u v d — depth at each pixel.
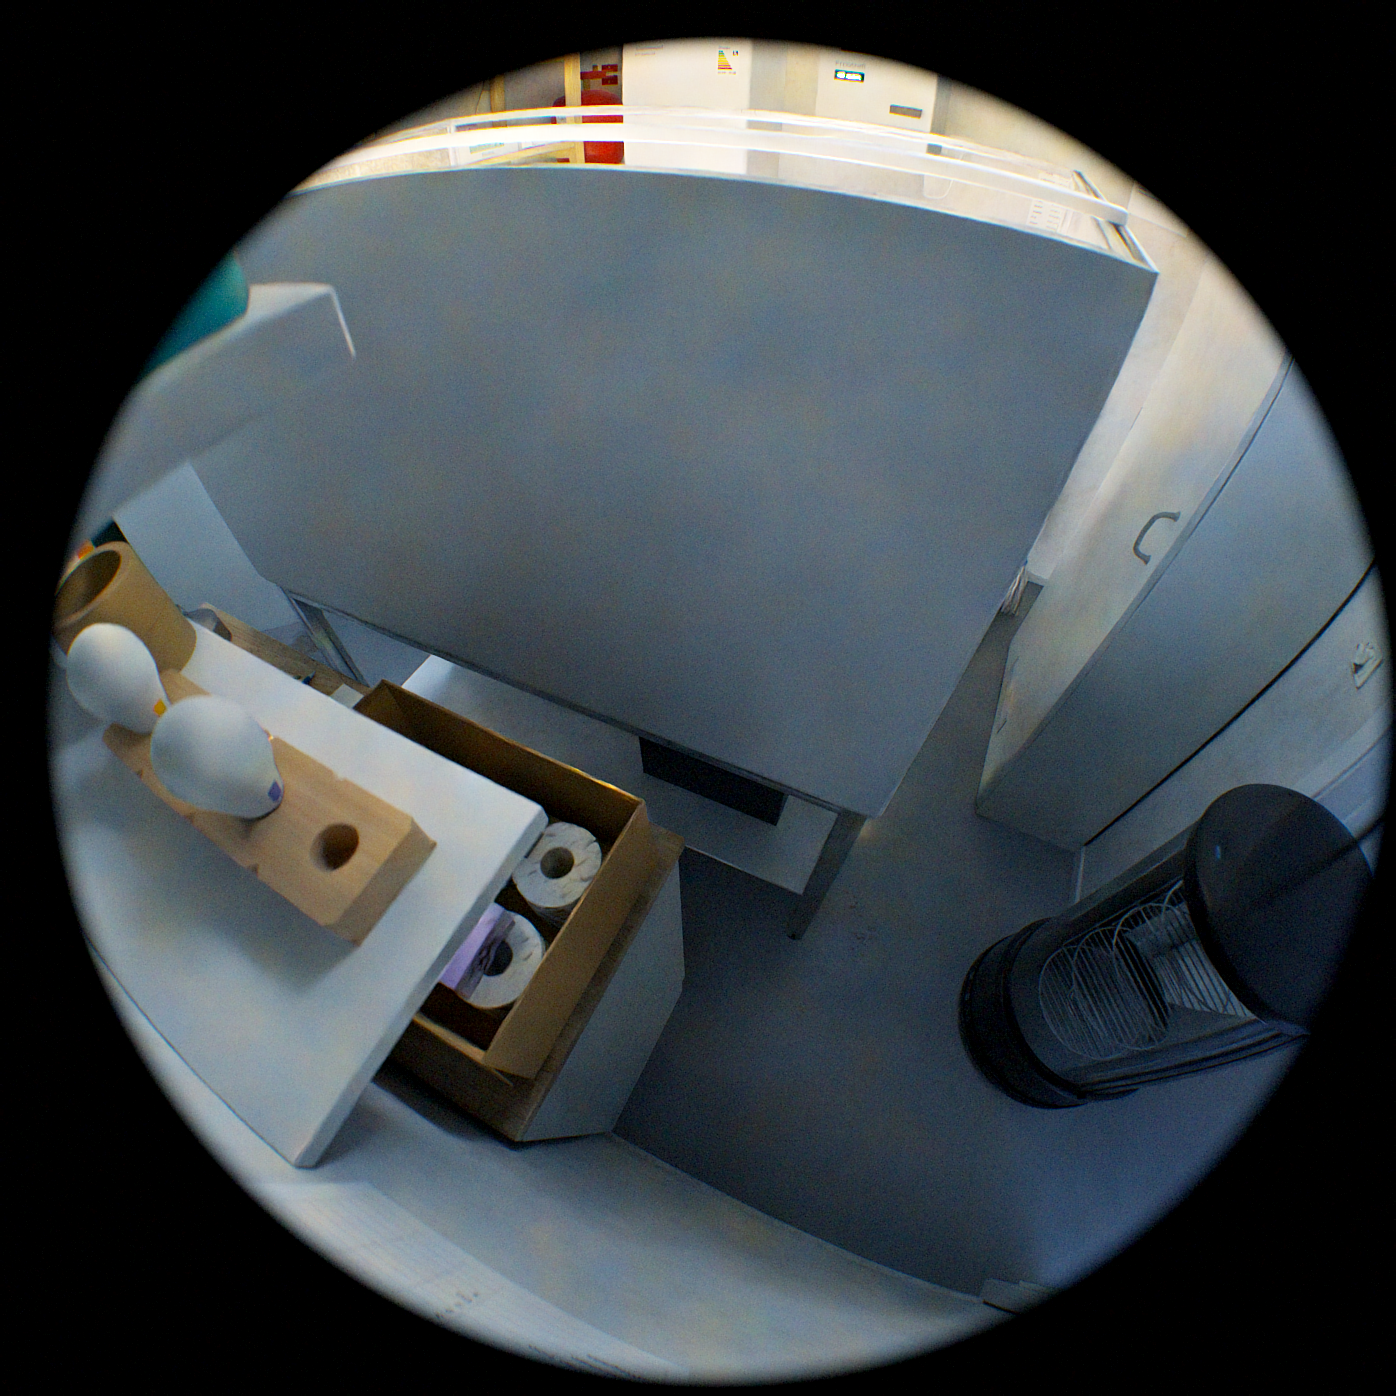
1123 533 1.335
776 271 0.422
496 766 0.788
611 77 1.726
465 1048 0.498
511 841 0.363
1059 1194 1.241
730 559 0.662
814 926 1.647
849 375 0.461
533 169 0.420
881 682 0.710
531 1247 0.346
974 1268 1.149
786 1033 1.477
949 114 1.484
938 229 0.359
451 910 0.336
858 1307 0.623
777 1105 1.374
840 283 0.411
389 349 0.620
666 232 0.428
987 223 0.343
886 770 0.838
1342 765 0.808
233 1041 0.281
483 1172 0.464
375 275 0.549
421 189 0.460
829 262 0.403
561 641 0.932
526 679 1.076
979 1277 1.135
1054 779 1.609
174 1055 0.266
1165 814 1.375
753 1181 1.272
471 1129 0.601
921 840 1.817
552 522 0.734
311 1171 0.259
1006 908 1.691
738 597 0.701
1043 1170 1.278
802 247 0.402
